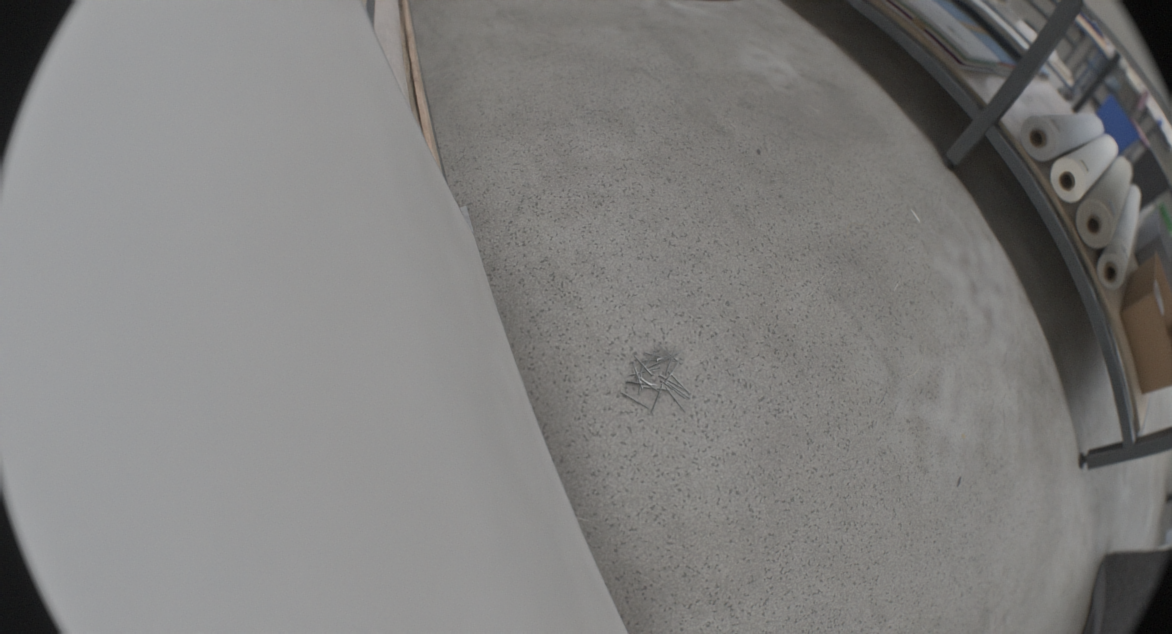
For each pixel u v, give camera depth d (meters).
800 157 0.786
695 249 0.706
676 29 0.962
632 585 0.525
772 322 0.658
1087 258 0.452
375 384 0.117
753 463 0.582
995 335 0.639
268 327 0.070
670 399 0.619
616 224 0.725
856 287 0.679
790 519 0.549
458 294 0.319
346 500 0.076
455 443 0.173
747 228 0.721
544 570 0.218
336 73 0.150
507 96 0.857
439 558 0.106
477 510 0.161
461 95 0.867
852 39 1.010
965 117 0.906
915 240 0.718
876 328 0.651
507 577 0.154
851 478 0.565
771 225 0.723
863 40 1.016
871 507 0.545
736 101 0.846
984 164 0.827
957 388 0.605
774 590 0.511
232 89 0.063
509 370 0.454
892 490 0.551
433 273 0.256
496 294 0.682
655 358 0.641
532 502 0.277
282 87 0.093
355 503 0.079
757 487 0.569
